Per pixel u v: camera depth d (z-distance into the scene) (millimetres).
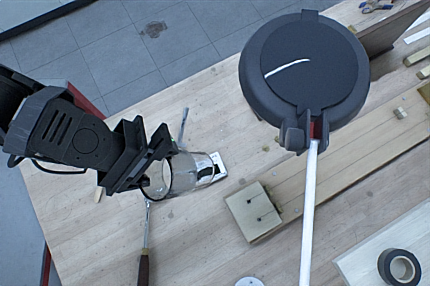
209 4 1976
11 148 257
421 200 770
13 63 1851
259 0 1986
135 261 728
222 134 820
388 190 777
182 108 842
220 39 1899
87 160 294
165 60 1856
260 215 716
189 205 766
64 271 720
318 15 402
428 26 921
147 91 1796
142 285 685
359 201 769
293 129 320
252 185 736
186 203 768
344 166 765
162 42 1893
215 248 737
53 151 266
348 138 786
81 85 1808
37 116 270
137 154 368
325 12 935
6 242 912
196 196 773
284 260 729
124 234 746
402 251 464
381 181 784
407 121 800
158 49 1878
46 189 777
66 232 746
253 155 804
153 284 713
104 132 305
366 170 762
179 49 1878
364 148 779
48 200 769
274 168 763
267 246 738
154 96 852
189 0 1986
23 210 940
